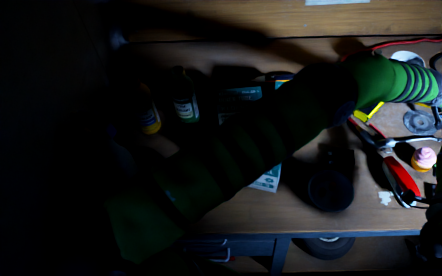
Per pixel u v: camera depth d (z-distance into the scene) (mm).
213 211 922
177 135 1059
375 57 588
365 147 1008
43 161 812
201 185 463
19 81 727
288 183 957
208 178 465
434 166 836
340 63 562
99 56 1148
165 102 1132
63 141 907
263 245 1110
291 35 1271
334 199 903
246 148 478
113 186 974
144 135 1064
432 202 742
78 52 999
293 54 1226
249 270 1395
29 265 742
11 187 693
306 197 932
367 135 1003
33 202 767
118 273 445
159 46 1279
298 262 1403
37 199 783
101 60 1164
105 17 1201
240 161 474
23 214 729
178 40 1320
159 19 1214
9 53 694
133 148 1040
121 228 440
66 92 927
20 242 715
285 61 1209
